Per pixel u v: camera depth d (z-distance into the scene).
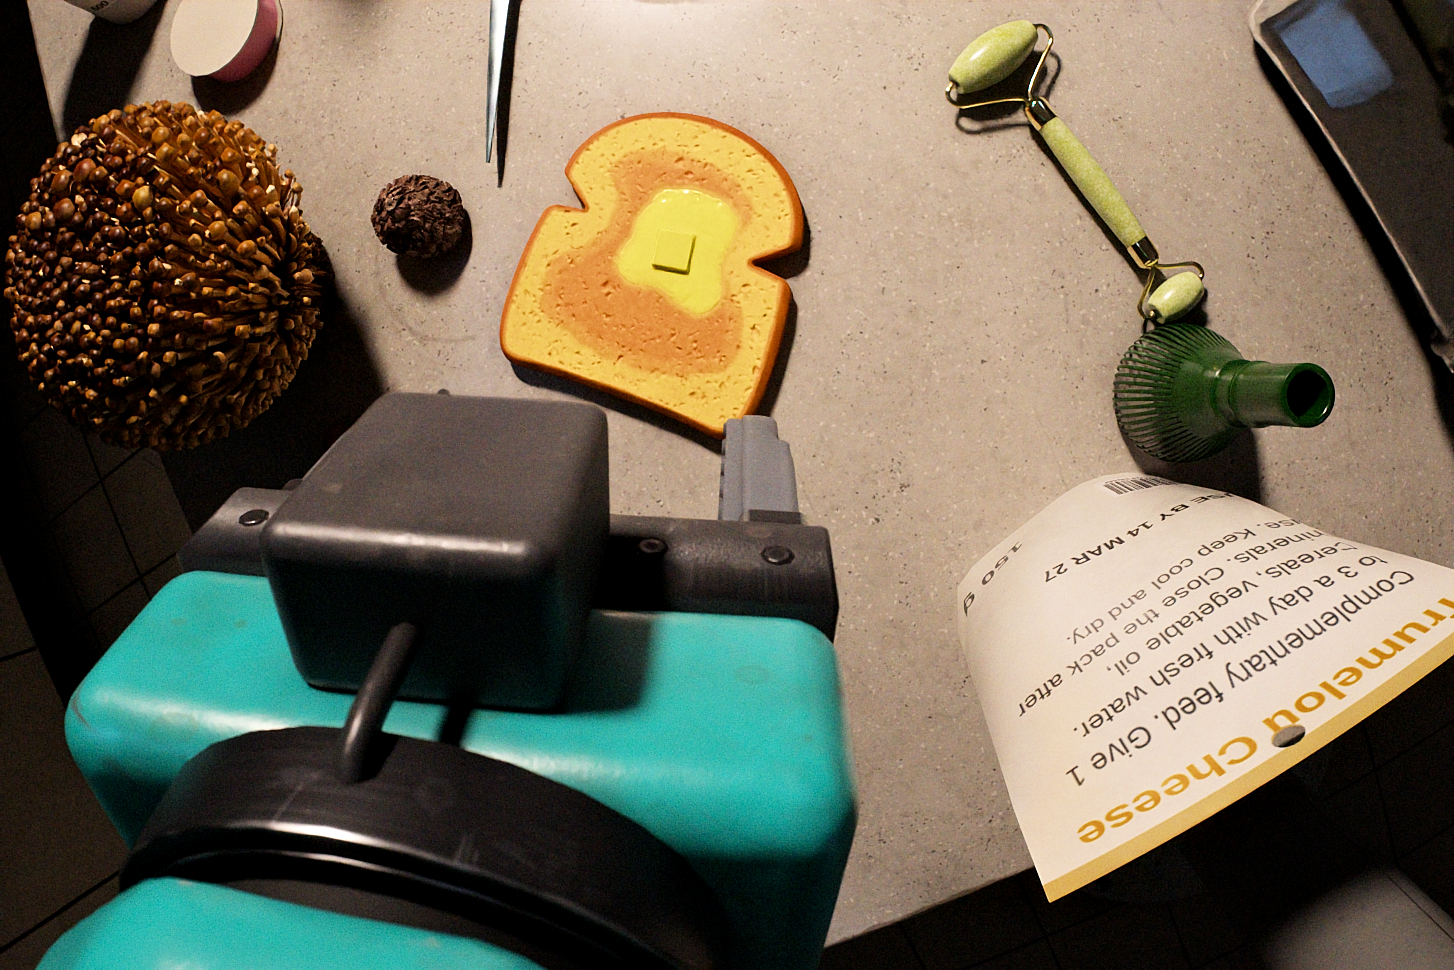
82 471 1.315
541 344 0.342
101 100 0.373
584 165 0.333
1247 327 0.315
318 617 0.076
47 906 1.019
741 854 0.077
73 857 1.113
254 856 0.060
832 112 0.329
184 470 0.384
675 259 0.329
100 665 0.080
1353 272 0.306
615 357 0.339
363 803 0.061
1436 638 0.148
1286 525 0.217
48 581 1.353
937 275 0.330
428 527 0.075
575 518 0.083
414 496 0.079
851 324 0.336
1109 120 0.315
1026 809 0.191
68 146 0.247
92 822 1.185
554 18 0.339
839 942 0.364
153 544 1.304
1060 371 0.328
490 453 0.088
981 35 0.305
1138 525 0.265
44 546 1.347
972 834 0.350
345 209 0.360
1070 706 0.208
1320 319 0.310
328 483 0.080
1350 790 1.085
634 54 0.336
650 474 0.353
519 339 0.343
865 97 0.327
